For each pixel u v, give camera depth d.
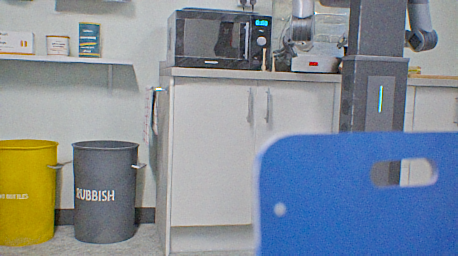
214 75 2.341
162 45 2.889
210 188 2.432
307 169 0.544
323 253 0.546
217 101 2.397
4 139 2.754
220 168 2.433
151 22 2.863
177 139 2.373
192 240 2.505
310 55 2.626
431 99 2.645
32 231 2.505
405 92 1.825
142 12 2.847
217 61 2.516
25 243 2.493
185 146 2.385
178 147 2.378
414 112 2.631
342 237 0.559
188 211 2.419
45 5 2.732
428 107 2.646
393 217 0.594
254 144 2.467
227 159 2.436
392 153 0.600
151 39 2.872
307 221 0.539
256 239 0.517
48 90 2.778
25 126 2.771
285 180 0.531
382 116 1.813
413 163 2.660
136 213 2.949
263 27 2.550
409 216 0.606
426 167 2.679
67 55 2.657
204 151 2.407
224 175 2.441
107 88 2.846
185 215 2.418
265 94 2.445
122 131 2.888
